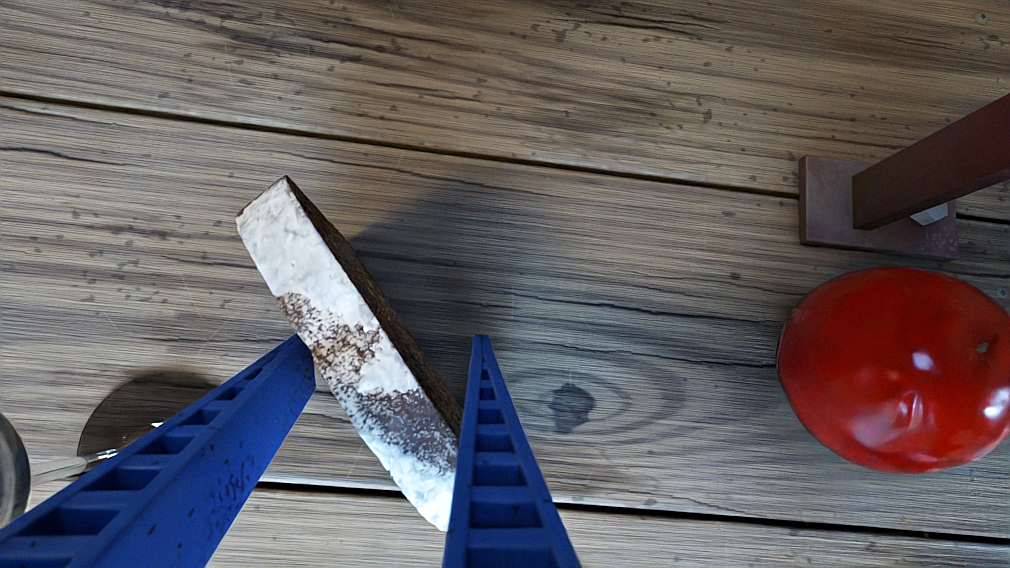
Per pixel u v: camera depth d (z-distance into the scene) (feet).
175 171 0.690
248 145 0.705
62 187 0.672
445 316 0.692
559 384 0.691
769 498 0.693
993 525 0.717
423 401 0.386
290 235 0.409
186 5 0.734
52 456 0.618
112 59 0.710
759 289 0.743
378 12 0.761
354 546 0.634
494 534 0.236
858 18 0.843
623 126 0.769
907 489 0.713
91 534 0.254
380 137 0.729
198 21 0.731
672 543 0.671
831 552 0.690
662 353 0.712
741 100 0.796
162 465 0.278
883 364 0.506
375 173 0.716
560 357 0.697
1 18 0.704
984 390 0.483
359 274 0.534
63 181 0.673
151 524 0.251
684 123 0.780
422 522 0.646
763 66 0.810
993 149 0.556
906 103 0.824
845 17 0.841
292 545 0.627
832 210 0.754
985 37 0.861
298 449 0.645
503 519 0.262
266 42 0.736
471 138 0.742
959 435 0.495
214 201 0.688
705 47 0.806
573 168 0.762
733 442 0.701
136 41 0.717
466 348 0.687
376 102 0.737
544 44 0.779
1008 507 0.723
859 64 0.828
